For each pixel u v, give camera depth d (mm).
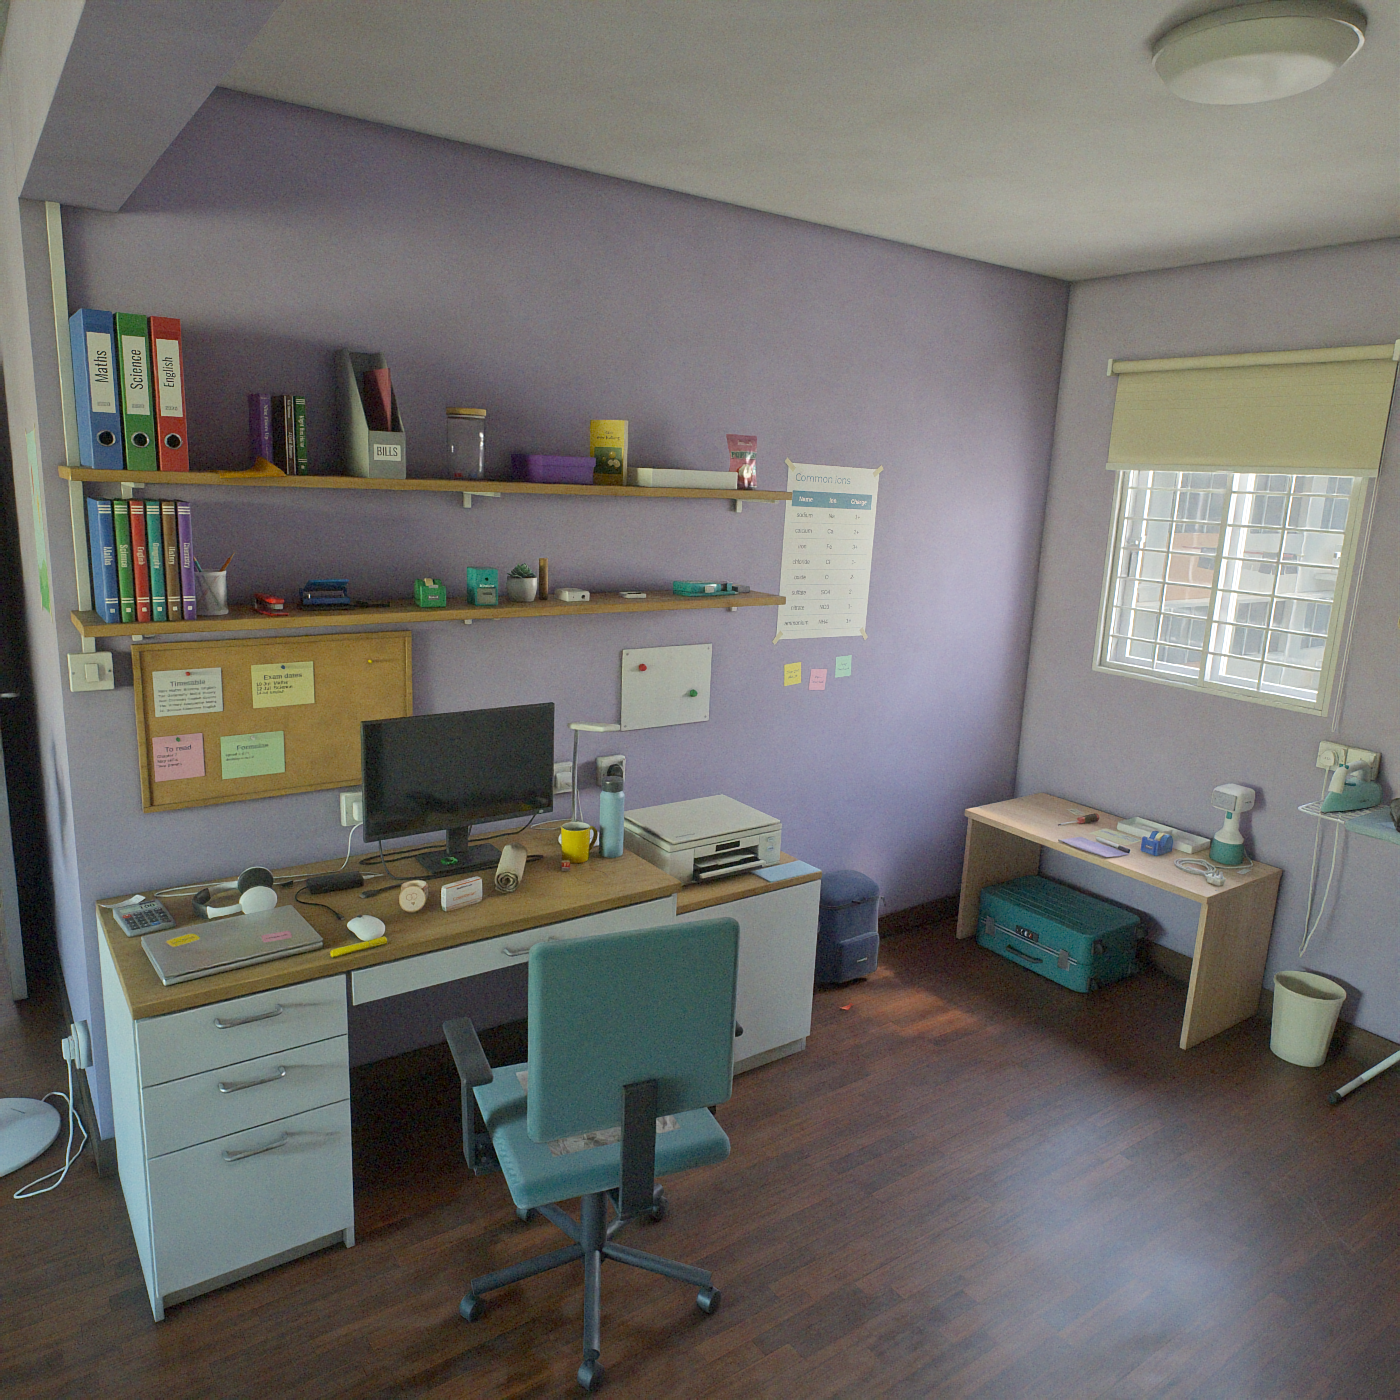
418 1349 2177
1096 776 4213
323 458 2619
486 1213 2580
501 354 2832
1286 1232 2638
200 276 2385
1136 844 3817
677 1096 2054
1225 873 3565
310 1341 2185
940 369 3794
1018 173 2717
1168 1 1728
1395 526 3264
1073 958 3833
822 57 2023
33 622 3052
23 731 4084
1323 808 3181
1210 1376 2197
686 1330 2255
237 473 2269
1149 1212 2689
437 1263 2412
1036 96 2175
